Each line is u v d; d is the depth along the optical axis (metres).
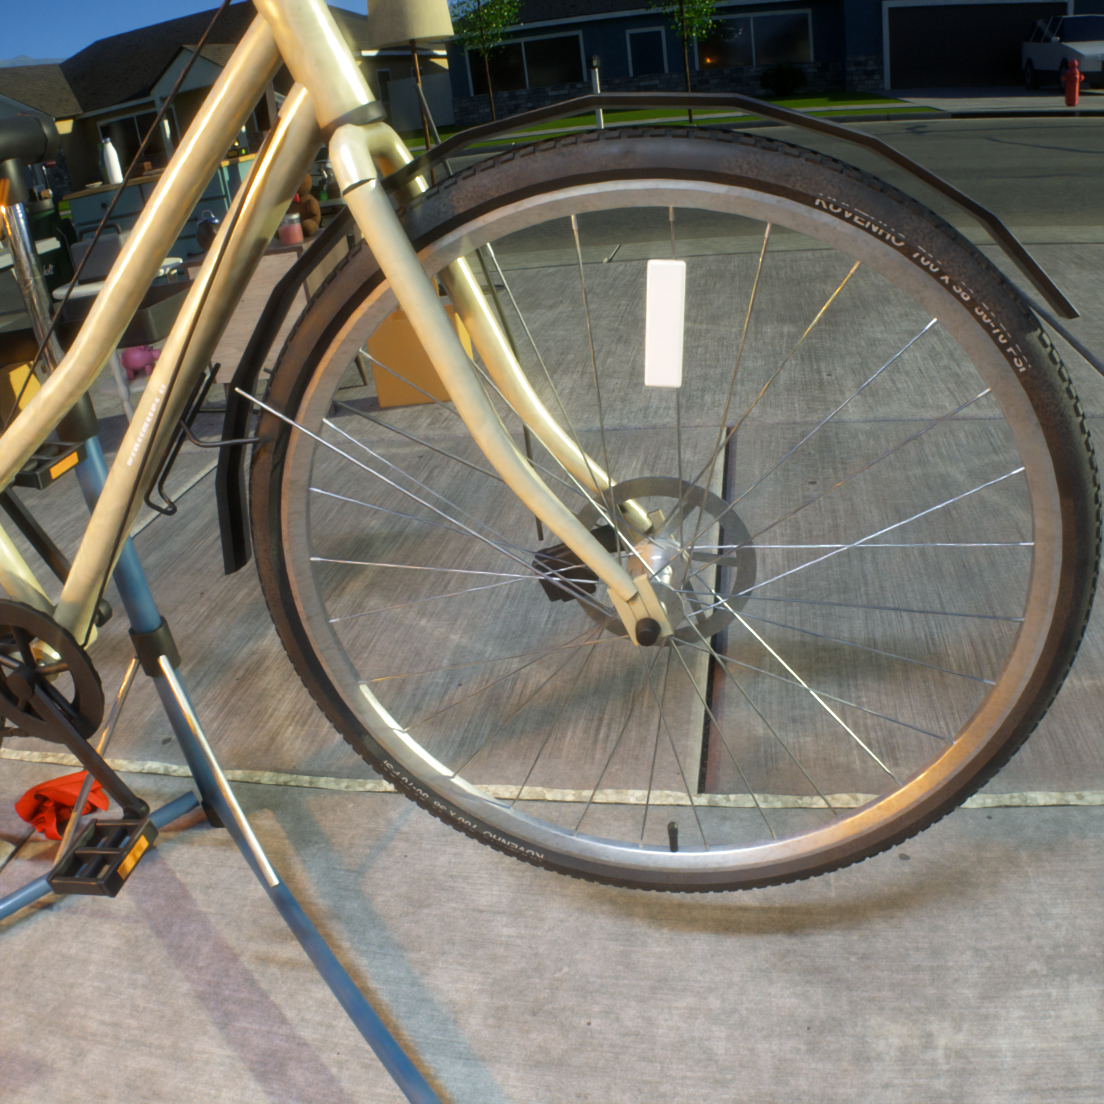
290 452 0.724
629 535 0.761
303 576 0.786
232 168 4.668
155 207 0.639
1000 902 1.117
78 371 0.720
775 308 3.800
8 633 0.920
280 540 0.766
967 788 0.759
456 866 1.306
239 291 0.672
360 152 0.572
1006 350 0.583
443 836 1.363
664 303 0.624
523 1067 1.007
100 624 0.954
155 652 1.261
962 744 0.752
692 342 3.475
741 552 0.750
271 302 0.655
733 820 1.322
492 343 0.697
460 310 0.688
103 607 0.949
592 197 0.591
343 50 0.574
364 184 0.573
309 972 1.157
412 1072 0.961
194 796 1.387
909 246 0.561
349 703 0.843
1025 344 0.575
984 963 1.041
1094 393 2.616
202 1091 1.002
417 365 3.131
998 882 1.146
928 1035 0.969
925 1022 0.985
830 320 3.560
